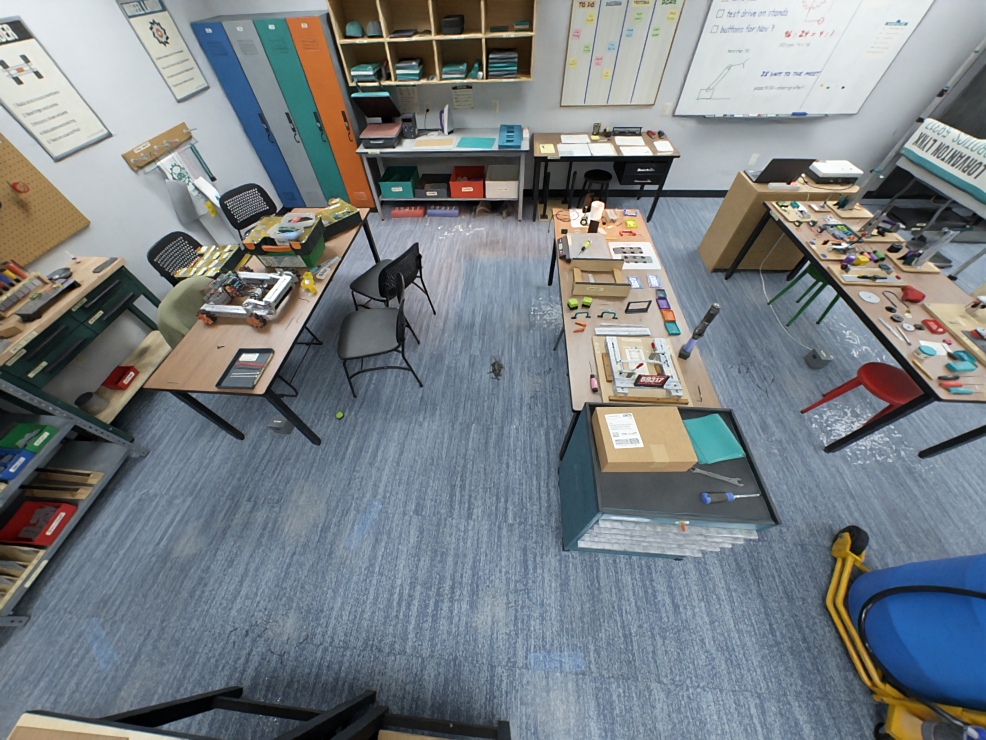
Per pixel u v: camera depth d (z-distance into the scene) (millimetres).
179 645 1628
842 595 1548
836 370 2488
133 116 2536
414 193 3942
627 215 2578
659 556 1655
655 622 1618
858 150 3634
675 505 1127
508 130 3560
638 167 3392
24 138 1968
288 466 2184
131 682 1548
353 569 1807
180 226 2938
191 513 2019
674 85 3338
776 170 2593
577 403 1565
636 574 1744
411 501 2018
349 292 3268
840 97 3287
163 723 1150
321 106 3334
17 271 1902
